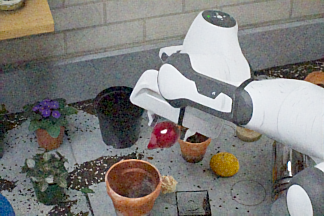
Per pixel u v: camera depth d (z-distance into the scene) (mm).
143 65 2257
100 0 2108
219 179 2059
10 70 2143
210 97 1413
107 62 2213
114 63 2222
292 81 1351
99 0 2107
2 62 2135
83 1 2094
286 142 1326
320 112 1255
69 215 1953
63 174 1924
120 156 2113
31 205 1975
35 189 1948
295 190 1220
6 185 2019
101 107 2139
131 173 1946
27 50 2136
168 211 1974
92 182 2038
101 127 2106
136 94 1714
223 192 2026
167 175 2028
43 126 2043
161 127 1748
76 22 2128
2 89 2163
